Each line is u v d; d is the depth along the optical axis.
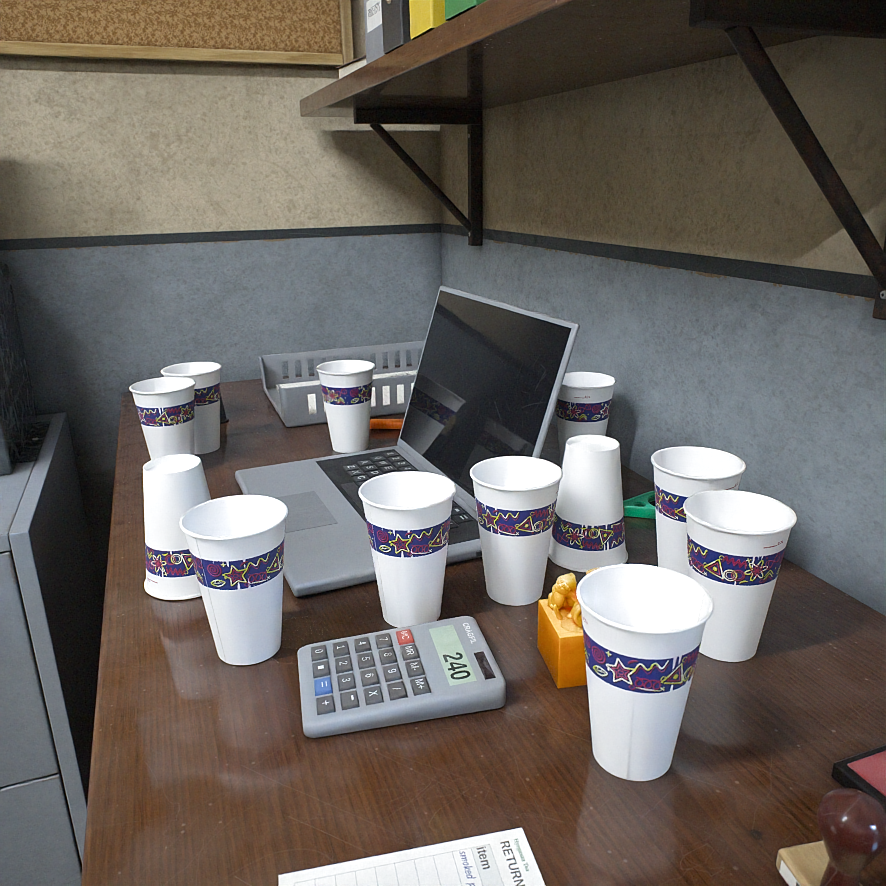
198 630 0.656
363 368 1.097
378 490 0.666
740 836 0.442
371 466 0.976
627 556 0.765
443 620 0.630
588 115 1.013
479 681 0.552
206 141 1.370
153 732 0.535
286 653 0.622
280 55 1.352
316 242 1.489
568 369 1.150
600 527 0.731
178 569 0.698
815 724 0.531
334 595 0.708
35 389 1.392
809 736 0.520
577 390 0.941
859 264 0.656
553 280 1.158
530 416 0.776
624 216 0.966
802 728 0.527
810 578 0.723
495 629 0.650
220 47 1.323
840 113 0.654
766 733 0.523
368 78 0.962
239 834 0.450
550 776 0.489
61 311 1.369
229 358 1.497
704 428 0.874
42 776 1.024
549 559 0.768
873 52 0.618
